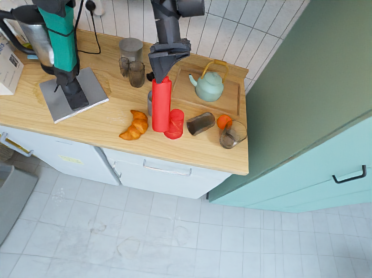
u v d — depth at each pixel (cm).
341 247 152.4
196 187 103.4
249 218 147.5
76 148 73.4
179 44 39.5
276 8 61.1
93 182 132.9
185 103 74.9
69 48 46.4
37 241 106.4
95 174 110.9
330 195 87.4
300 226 153.6
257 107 86.8
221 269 124.2
